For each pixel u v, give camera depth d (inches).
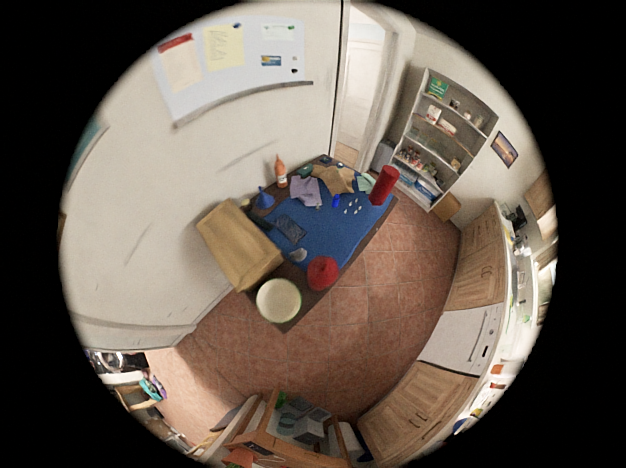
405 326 40.37
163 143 8.42
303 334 41.24
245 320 42.64
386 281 48.64
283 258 21.83
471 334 16.67
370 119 43.54
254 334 40.61
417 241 55.87
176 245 19.36
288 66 10.25
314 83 15.71
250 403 22.91
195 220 20.41
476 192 37.47
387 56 13.18
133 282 12.42
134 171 6.92
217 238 17.10
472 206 43.90
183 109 7.22
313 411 24.91
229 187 22.22
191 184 15.86
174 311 26.54
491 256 24.21
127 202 7.84
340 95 20.93
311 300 19.17
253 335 40.42
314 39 6.16
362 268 51.09
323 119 25.31
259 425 10.40
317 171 28.54
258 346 38.72
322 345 39.46
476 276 29.44
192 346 35.16
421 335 37.63
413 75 20.87
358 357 36.80
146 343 17.67
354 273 50.33
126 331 9.41
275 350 38.41
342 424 20.31
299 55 8.83
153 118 4.97
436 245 54.90
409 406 13.88
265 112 16.07
